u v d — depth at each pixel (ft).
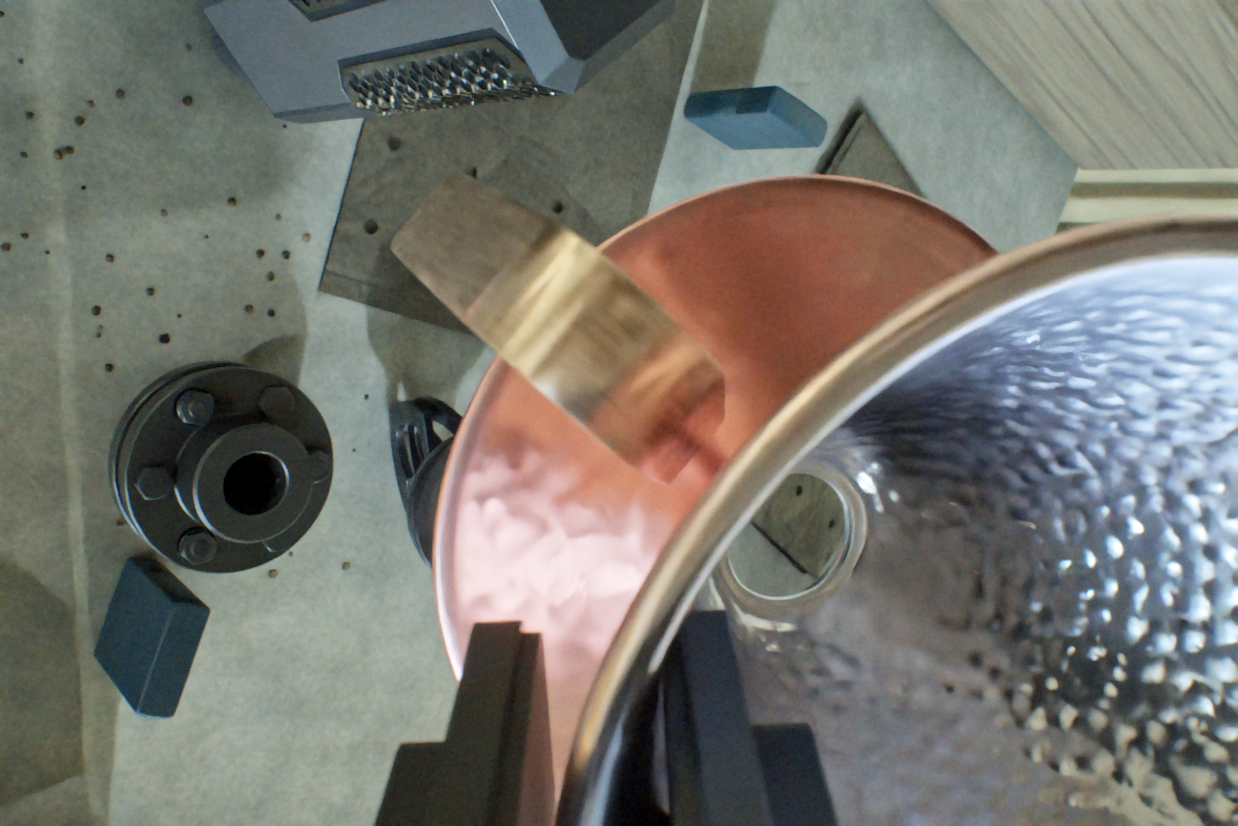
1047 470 0.497
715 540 0.287
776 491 1.855
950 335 0.295
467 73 0.835
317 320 1.350
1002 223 2.186
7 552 1.176
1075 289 0.317
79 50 1.149
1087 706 0.514
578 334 0.320
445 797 0.288
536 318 0.323
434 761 0.347
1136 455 0.463
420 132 1.390
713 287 0.533
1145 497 0.476
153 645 1.117
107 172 1.182
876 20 1.879
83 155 1.165
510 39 0.759
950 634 0.558
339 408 1.384
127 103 1.184
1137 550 0.493
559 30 0.753
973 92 2.069
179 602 1.114
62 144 1.152
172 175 1.223
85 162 1.168
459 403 1.489
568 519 0.539
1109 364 0.412
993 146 2.131
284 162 1.297
